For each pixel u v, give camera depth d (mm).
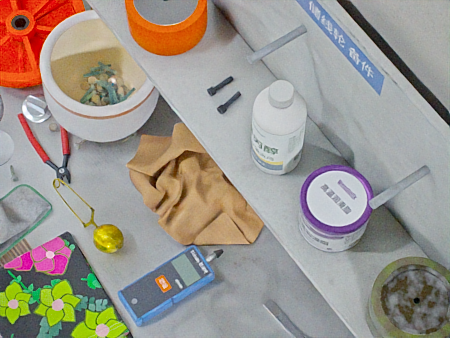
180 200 2077
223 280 2040
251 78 1836
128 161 2126
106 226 2029
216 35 1865
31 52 2167
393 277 1638
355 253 1725
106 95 2153
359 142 1700
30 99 2145
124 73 2168
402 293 1635
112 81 2145
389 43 1563
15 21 2190
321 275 1711
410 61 1541
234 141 1794
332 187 1676
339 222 1655
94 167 2121
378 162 1682
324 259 1721
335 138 1771
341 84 1636
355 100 1626
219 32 1867
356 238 1703
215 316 2015
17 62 2188
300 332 2001
